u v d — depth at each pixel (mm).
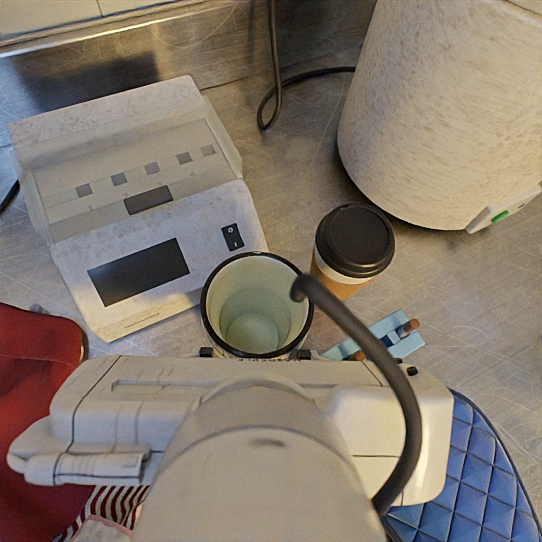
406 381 132
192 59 452
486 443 328
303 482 95
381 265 303
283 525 80
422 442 137
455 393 353
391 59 314
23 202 412
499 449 329
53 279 381
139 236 316
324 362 232
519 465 349
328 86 519
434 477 176
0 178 421
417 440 136
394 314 373
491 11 236
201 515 85
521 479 330
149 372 206
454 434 329
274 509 84
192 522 84
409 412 133
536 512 335
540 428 364
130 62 421
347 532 84
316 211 439
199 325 375
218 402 139
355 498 101
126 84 441
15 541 261
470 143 312
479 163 327
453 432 329
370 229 311
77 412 163
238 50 470
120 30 388
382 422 169
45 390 317
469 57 262
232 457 103
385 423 169
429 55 281
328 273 323
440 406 171
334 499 93
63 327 345
